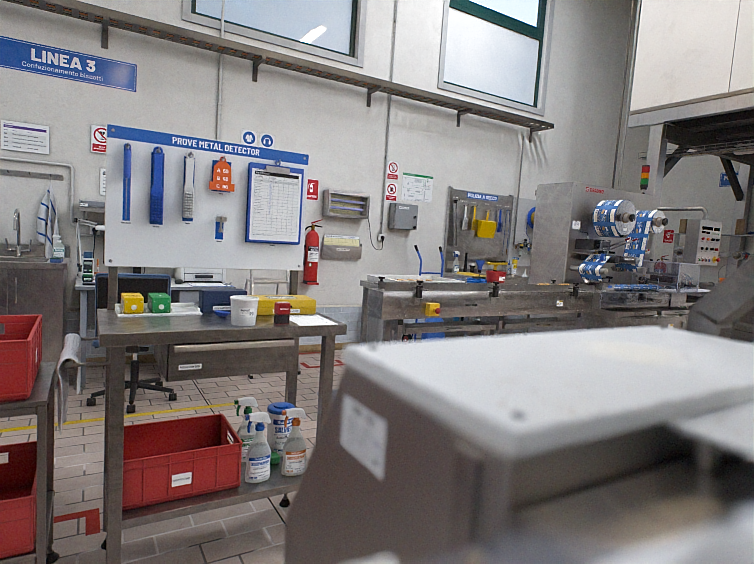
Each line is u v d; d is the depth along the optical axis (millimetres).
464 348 419
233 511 2123
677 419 312
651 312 4084
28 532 1367
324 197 4903
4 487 1658
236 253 1978
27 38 3604
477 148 5866
